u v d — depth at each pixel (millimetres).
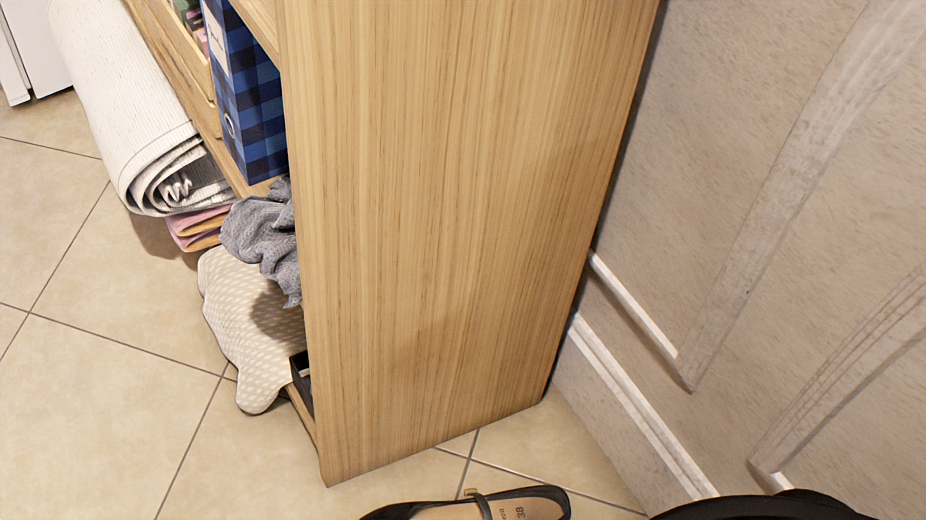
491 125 698
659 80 744
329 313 834
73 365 1349
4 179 1629
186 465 1208
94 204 1537
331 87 618
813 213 638
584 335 1037
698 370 840
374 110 648
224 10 780
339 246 760
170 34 1024
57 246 1500
